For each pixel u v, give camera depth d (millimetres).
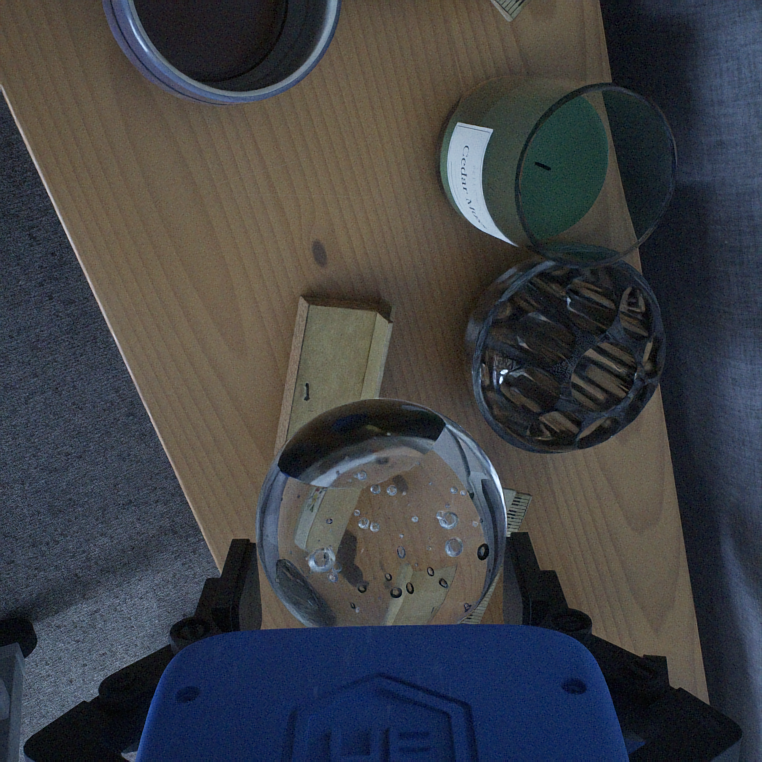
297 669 195
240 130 418
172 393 452
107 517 1153
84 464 1118
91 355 1074
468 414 514
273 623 521
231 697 187
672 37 458
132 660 1239
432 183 458
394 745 172
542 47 452
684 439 615
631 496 576
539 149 431
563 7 448
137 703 219
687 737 203
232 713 183
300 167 433
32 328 1041
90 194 407
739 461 560
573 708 183
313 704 184
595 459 556
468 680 190
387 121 439
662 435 567
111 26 341
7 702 987
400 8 422
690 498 645
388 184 451
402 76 434
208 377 455
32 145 392
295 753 171
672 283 544
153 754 175
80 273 1037
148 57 316
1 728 963
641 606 614
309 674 193
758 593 606
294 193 437
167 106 404
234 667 197
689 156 481
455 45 437
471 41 439
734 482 575
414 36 429
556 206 444
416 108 442
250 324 453
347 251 456
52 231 1011
